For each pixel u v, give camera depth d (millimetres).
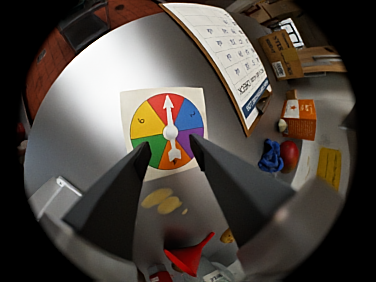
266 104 192
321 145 227
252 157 210
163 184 122
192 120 125
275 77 272
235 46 149
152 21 83
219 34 129
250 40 189
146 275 118
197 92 124
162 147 112
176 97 113
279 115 294
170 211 131
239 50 155
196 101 124
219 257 226
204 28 114
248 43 173
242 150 186
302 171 273
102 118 84
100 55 68
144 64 95
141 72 96
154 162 110
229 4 532
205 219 169
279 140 315
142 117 99
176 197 132
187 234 155
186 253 114
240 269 135
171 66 110
